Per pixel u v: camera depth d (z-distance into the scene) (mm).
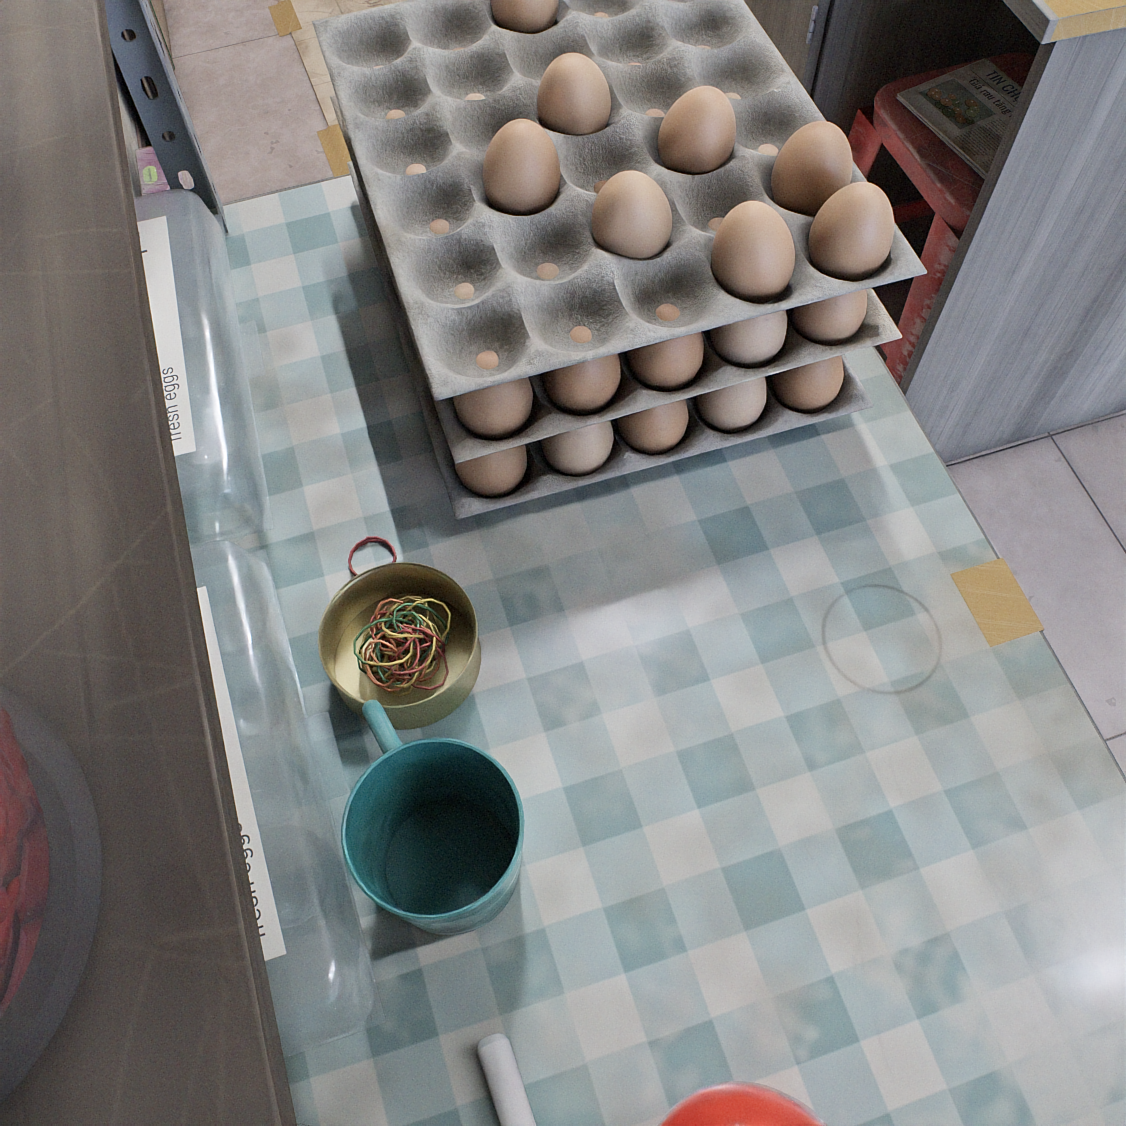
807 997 492
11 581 265
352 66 610
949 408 1423
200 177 723
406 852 526
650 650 579
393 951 505
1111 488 1539
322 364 678
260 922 446
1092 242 1188
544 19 630
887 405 656
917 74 1309
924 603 590
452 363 525
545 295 532
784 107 597
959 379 1364
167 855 232
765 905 513
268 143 1921
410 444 647
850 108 1395
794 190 547
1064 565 1479
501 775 473
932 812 534
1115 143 1048
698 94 547
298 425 655
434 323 519
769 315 556
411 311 520
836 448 641
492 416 543
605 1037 486
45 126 349
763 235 505
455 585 562
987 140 1238
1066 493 1536
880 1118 467
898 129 1263
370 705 490
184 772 241
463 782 515
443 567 606
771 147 604
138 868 230
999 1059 477
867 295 595
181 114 647
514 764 549
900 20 1292
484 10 639
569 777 546
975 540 609
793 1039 484
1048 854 522
